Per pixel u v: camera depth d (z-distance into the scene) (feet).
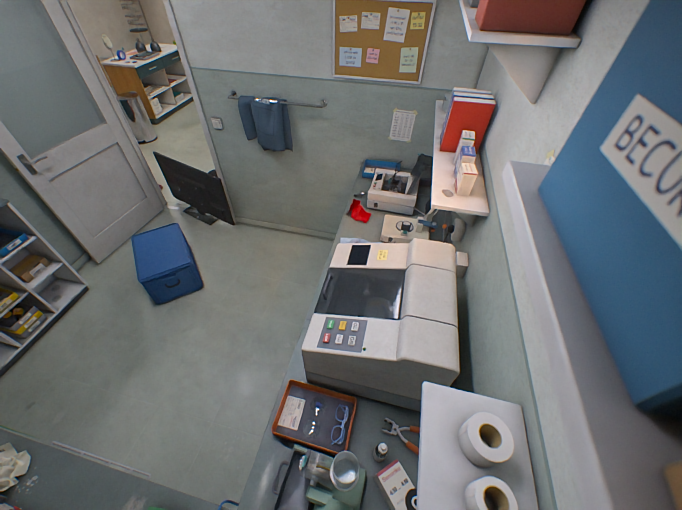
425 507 1.790
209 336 7.643
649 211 0.515
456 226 4.764
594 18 2.195
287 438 3.436
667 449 0.456
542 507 1.769
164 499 3.136
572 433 0.502
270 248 9.806
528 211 0.850
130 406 6.500
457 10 5.286
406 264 3.749
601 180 0.642
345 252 4.176
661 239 0.486
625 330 0.526
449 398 2.213
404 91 6.403
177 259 8.041
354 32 5.850
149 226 10.521
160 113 16.327
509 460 1.953
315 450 3.441
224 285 8.760
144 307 8.230
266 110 7.105
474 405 2.181
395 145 7.288
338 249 4.256
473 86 6.032
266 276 8.999
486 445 1.839
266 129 7.364
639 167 0.548
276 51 6.464
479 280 3.631
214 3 6.117
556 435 1.765
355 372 3.306
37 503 3.109
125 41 20.836
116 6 19.802
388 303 3.911
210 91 7.473
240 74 6.997
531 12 2.340
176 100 17.602
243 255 9.586
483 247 3.712
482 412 1.968
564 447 1.682
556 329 0.598
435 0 5.226
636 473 0.435
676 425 0.478
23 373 6.978
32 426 6.227
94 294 8.520
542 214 0.841
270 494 3.168
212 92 7.479
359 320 3.323
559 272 0.696
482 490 1.690
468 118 4.332
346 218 6.275
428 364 2.778
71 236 8.789
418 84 6.246
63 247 8.627
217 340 7.569
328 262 5.426
